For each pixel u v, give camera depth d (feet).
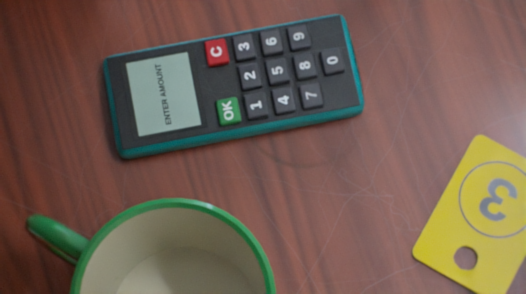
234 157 1.945
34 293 1.891
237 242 1.669
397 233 1.919
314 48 1.938
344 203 1.929
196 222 1.690
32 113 1.959
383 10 2.007
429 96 1.972
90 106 1.963
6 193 1.928
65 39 1.989
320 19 1.950
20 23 1.995
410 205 1.929
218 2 2.007
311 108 1.907
